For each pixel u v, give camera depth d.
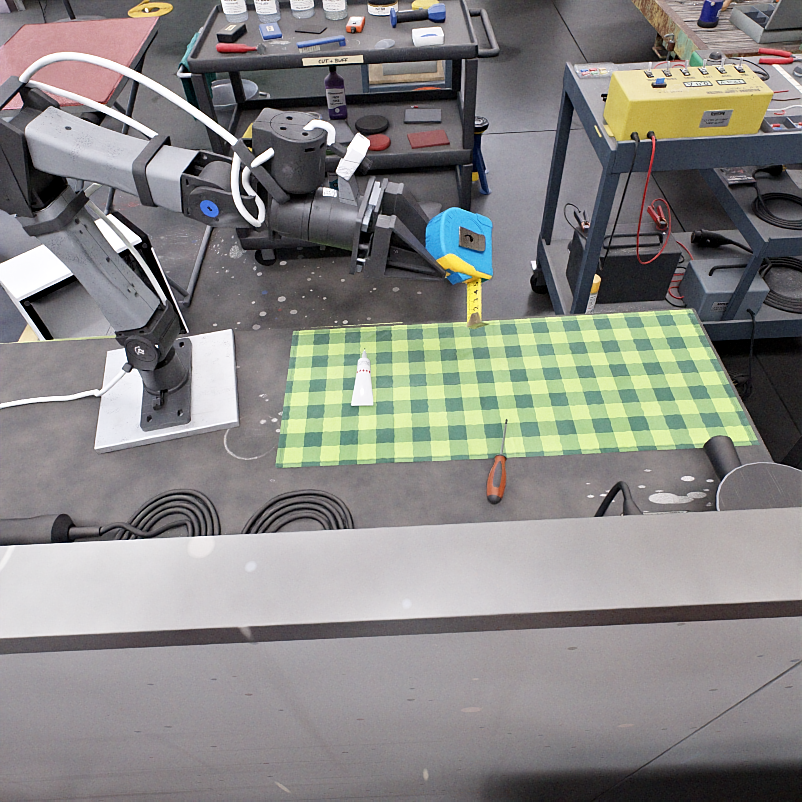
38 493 0.877
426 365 1.011
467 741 0.661
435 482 0.863
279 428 0.938
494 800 1.054
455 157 2.241
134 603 0.380
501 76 3.830
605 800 1.107
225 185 0.654
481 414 0.939
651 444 0.890
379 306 2.446
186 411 0.934
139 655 0.408
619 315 1.073
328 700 0.512
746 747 0.746
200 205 0.662
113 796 0.875
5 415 0.977
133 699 0.490
